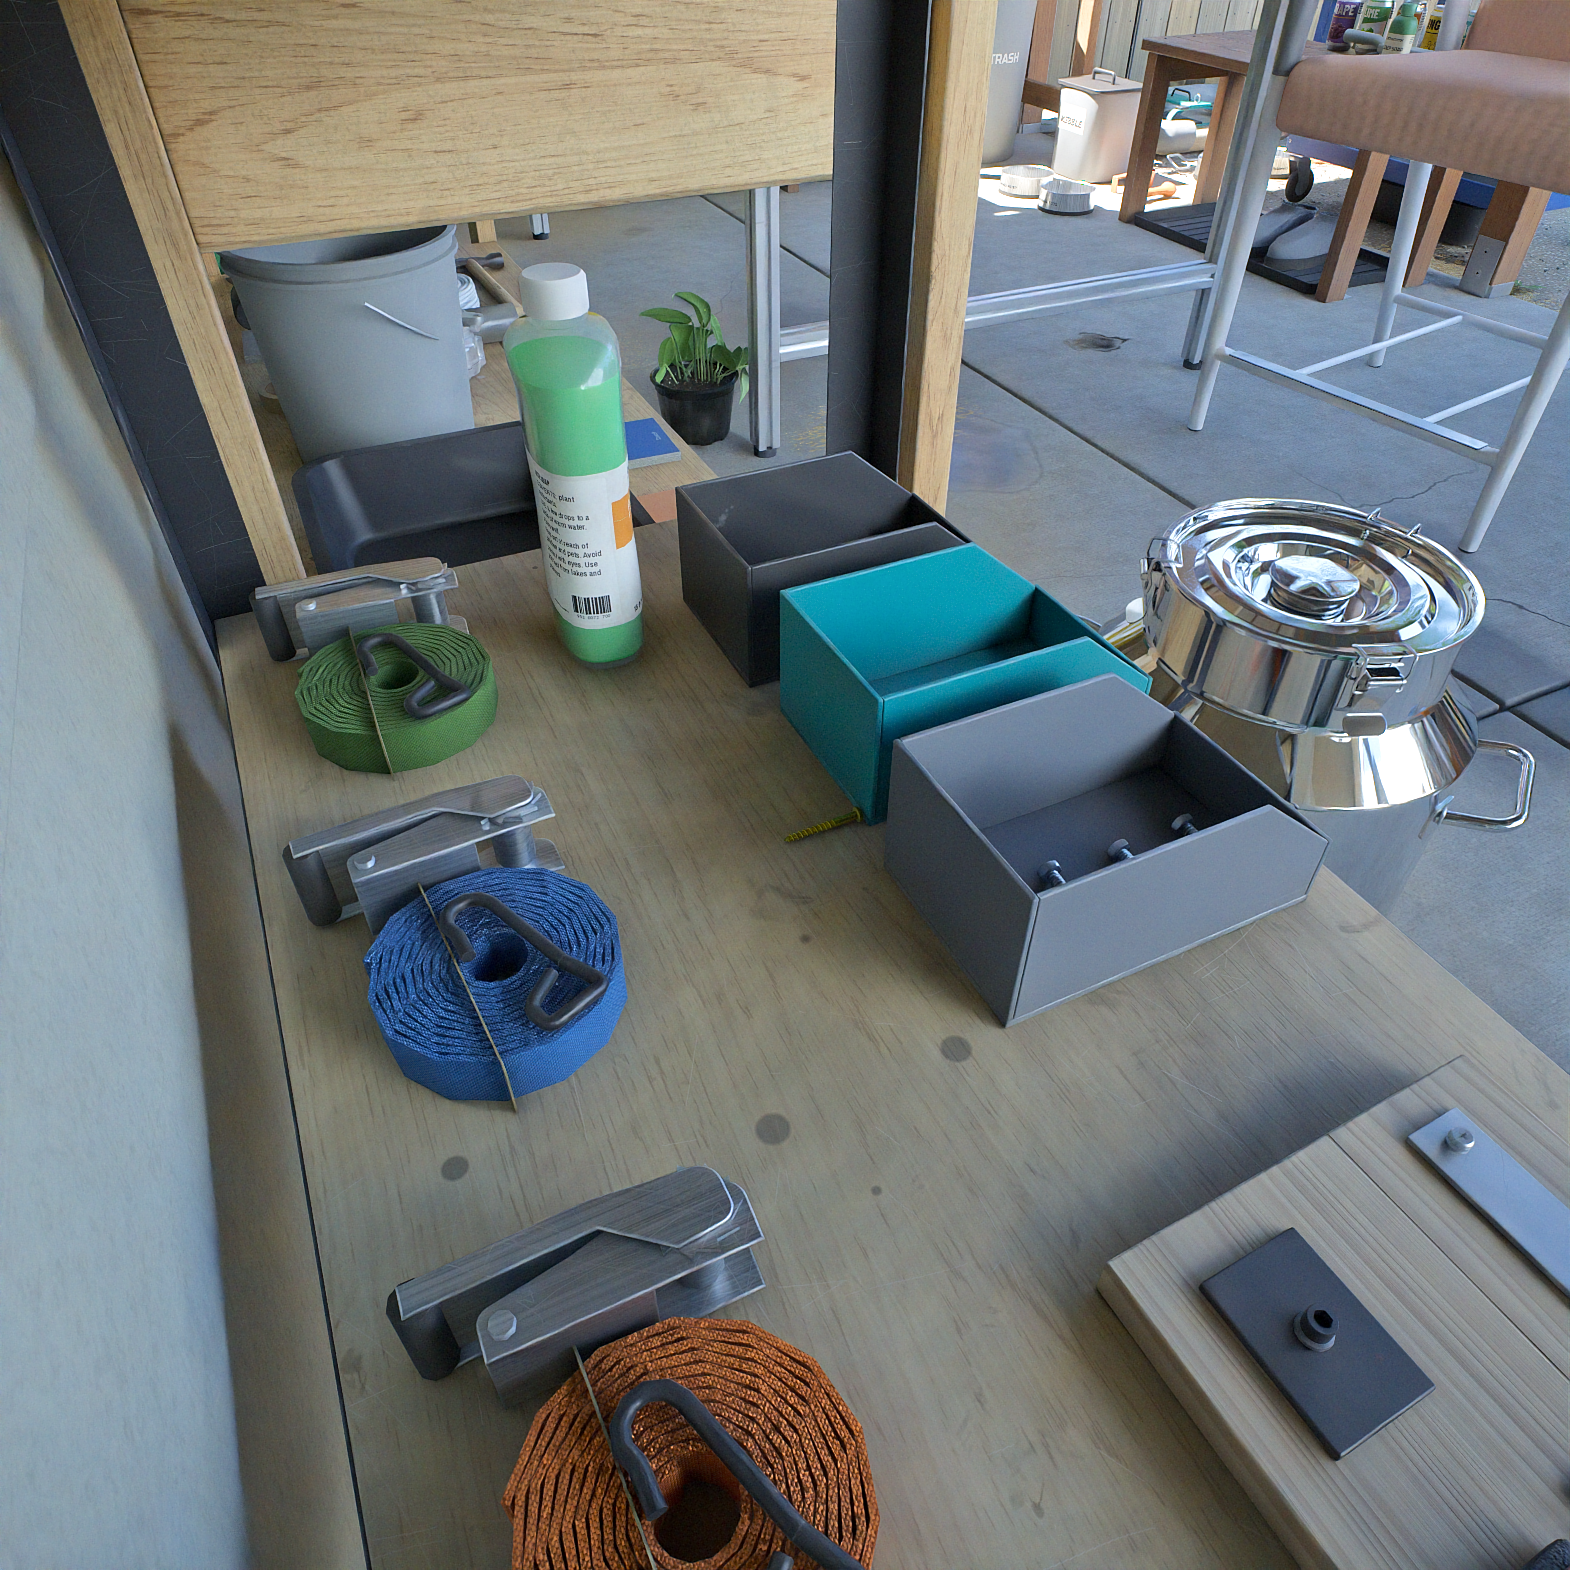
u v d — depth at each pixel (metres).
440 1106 0.412
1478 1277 0.348
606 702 0.598
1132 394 2.304
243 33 0.613
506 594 0.679
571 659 0.628
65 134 0.498
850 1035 0.437
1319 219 2.929
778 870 0.504
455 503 1.390
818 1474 0.300
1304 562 0.923
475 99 0.679
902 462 0.982
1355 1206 0.366
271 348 1.378
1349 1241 0.357
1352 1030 0.440
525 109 0.694
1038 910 0.396
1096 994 0.453
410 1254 0.370
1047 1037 0.437
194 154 0.635
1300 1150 0.381
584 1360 0.332
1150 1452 0.327
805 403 2.259
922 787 0.445
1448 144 1.596
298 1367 0.464
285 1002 0.447
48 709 0.421
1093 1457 0.326
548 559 0.595
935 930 0.474
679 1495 0.314
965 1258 0.370
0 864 0.297
